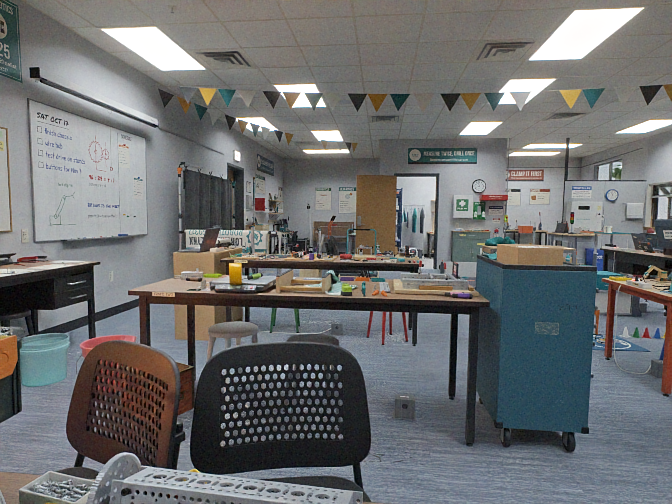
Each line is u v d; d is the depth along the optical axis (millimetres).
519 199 12390
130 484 416
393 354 3596
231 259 3944
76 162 4230
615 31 4018
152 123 5366
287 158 13001
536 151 11156
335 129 8664
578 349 2030
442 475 1906
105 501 424
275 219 12241
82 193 4324
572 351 2034
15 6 3509
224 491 408
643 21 3836
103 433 1135
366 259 4038
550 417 2069
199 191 6556
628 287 3151
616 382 3027
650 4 3529
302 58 4819
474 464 1994
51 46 3902
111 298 4845
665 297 2740
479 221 9567
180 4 3621
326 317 4905
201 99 6553
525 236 12457
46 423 2341
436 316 5017
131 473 463
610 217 9261
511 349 2064
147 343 2303
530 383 2067
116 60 4850
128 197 5109
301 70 5212
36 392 2747
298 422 1131
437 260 9734
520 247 2070
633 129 8320
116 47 4562
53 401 2618
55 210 3971
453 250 9401
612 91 5918
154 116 5677
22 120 3605
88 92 4167
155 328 4343
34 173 3723
